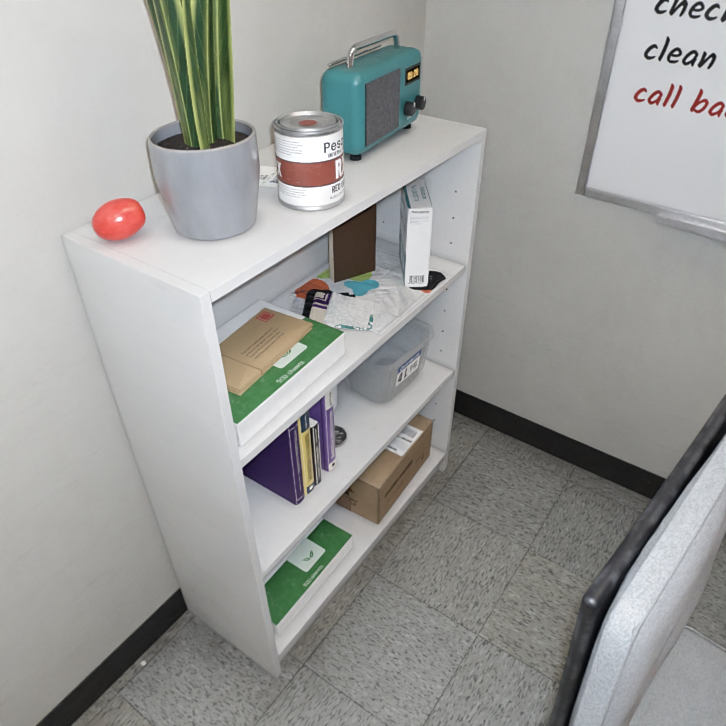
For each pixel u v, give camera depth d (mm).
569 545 1710
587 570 1647
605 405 1763
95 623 1287
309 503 1317
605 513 1795
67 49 814
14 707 1173
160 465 1139
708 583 1610
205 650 1476
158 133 862
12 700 1162
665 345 1560
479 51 1449
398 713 1363
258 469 1323
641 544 598
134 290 854
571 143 1437
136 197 995
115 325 947
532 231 1615
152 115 963
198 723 1344
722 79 1184
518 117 1478
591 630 568
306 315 1282
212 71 793
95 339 1019
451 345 1627
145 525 1310
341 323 1264
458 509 1810
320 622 1535
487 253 1732
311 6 1156
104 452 1139
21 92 785
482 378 1987
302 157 907
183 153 790
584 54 1319
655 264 1468
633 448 1782
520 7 1344
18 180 826
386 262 1478
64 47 809
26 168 829
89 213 935
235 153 813
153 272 814
